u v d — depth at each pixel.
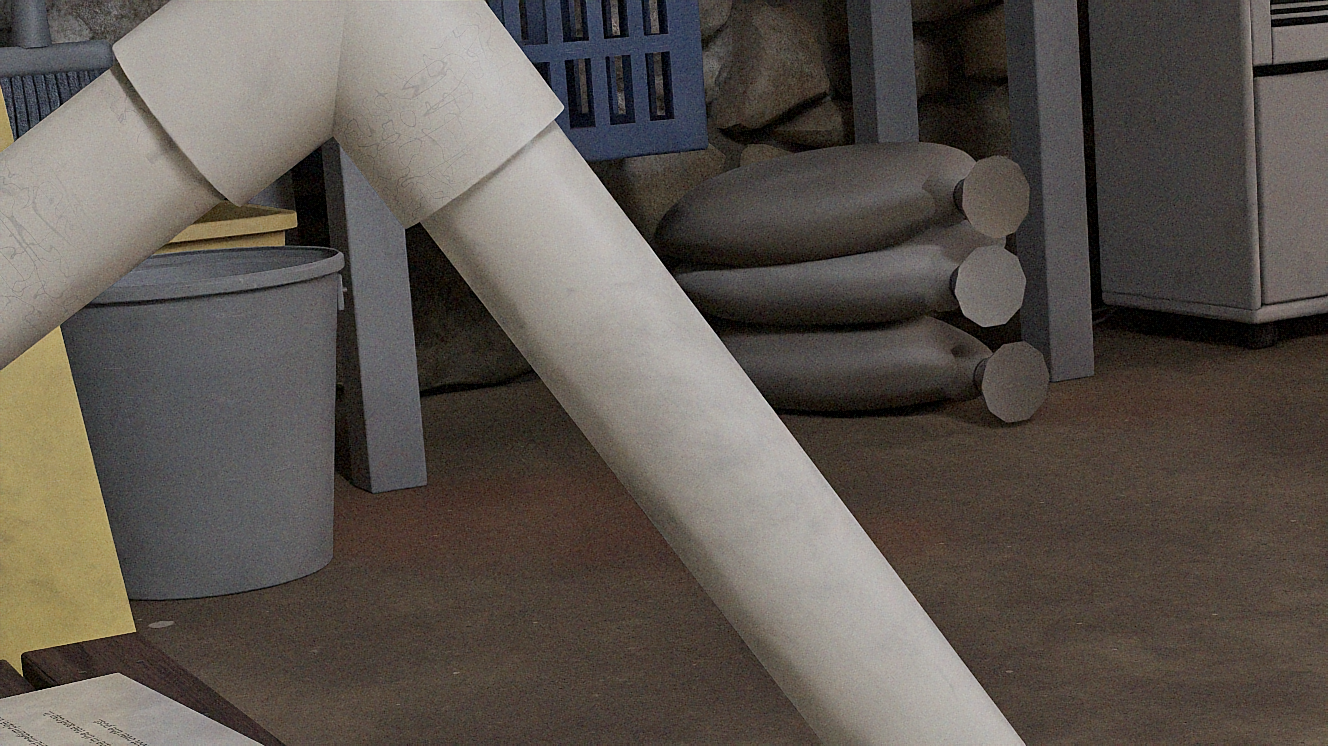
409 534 2.062
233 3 0.575
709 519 0.606
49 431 1.457
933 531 1.930
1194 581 1.714
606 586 1.829
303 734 1.506
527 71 0.595
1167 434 2.251
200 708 1.254
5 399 1.449
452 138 0.580
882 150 2.531
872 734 0.619
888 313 2.402
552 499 2.164
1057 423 2.346
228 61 0.573
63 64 2.347
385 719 1.525
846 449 2.294
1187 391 2.466
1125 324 2.952
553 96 0.601
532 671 1.611
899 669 0.616
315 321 1.902
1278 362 2.599
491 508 2.145
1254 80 2.608
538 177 0.590
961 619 1.661
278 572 1.906
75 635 1.444
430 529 2.076
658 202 2.838
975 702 0.627
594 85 2.362
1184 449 2.177
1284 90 2.620
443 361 2.742
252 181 0.590
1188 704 1.433
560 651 1.655
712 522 0.606
